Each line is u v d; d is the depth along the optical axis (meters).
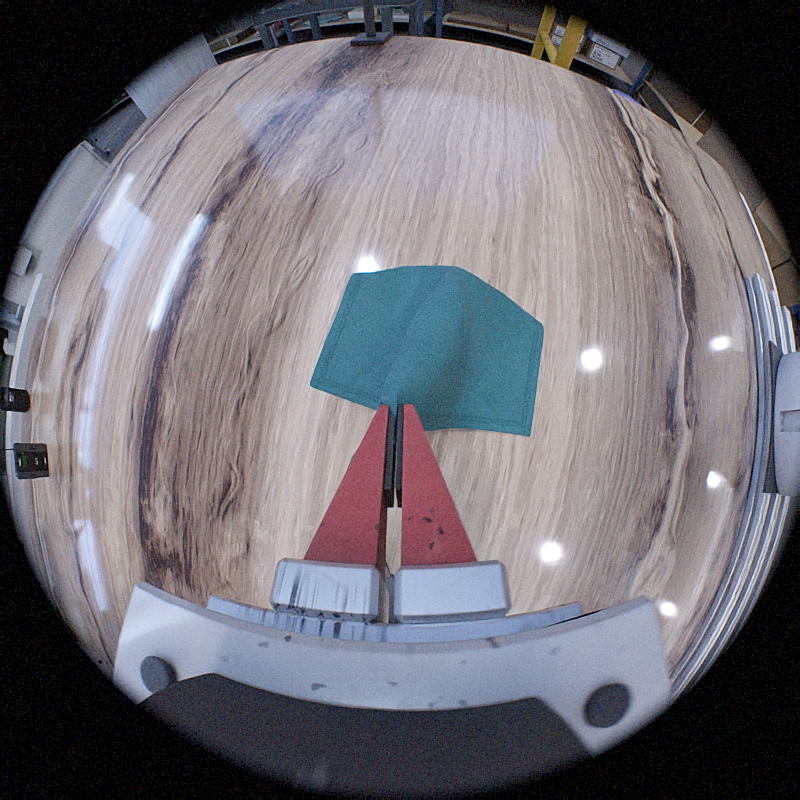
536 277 0.206
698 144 0.515
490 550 0.186
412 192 0.215
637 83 0.903
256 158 0.225
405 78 0.240
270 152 0.226
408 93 0.234
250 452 0.195
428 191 0.215
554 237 0.210
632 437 0.192
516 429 0.194
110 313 0.211
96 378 0.204
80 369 0.206
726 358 0.198
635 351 0.199
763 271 0.212
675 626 0.166
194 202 0.222
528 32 0.943
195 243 0.215
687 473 0.187
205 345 0.204
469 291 0.172
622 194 0.217
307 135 0.227
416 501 0.066
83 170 0.254
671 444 0.191
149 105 0.806
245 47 1.322
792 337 0.170
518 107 0.232
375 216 0.213
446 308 0.152
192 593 0.182
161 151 0.240
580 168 0.220
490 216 0.212
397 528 0.189
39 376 0.208
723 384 0.195
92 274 0.219
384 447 0.081
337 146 0.224
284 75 0.250
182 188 0.225
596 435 0.193
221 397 0.200
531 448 0.193
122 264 0.217
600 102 0.241
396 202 0.214
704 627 0.154
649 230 0.213
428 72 0.242
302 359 0.202
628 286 0.205
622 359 0.199
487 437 0.195
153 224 0.221
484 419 0.193
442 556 0.054
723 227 0.218
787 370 0.138
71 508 0.189
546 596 0.181
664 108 0.815
